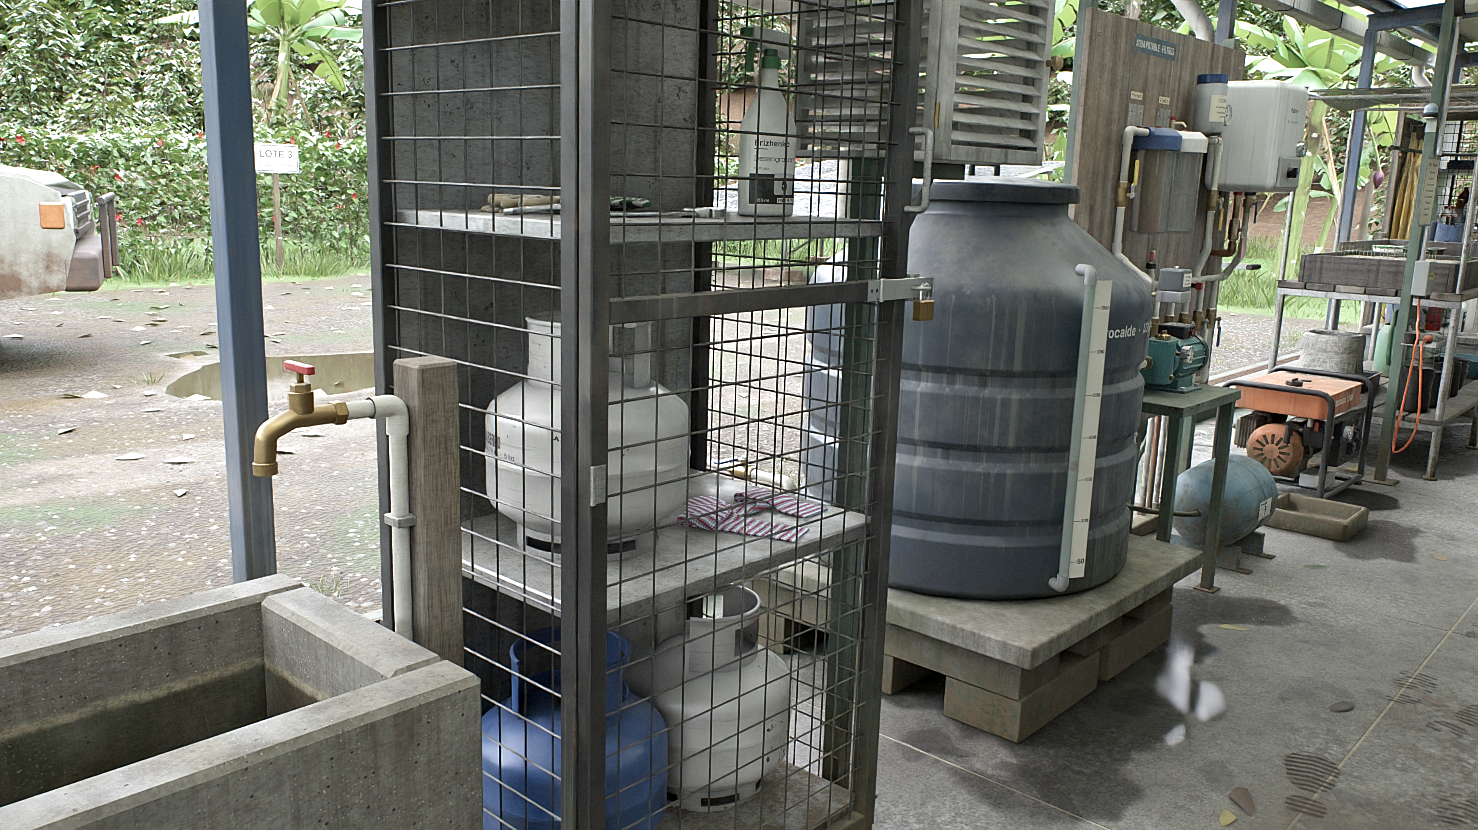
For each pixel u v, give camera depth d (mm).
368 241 13700
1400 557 3836
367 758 1149
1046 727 2544
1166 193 3604
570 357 1390
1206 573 3448
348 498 4158
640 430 1617
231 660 1436
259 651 1462
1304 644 3064
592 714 1464
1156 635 2991
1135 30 3263
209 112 1956
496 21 1756
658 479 1653
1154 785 2311
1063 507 2567
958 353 2484
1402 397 5033
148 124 18956
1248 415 4712
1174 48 3475
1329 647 3049
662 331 2125
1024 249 2547
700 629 1929
